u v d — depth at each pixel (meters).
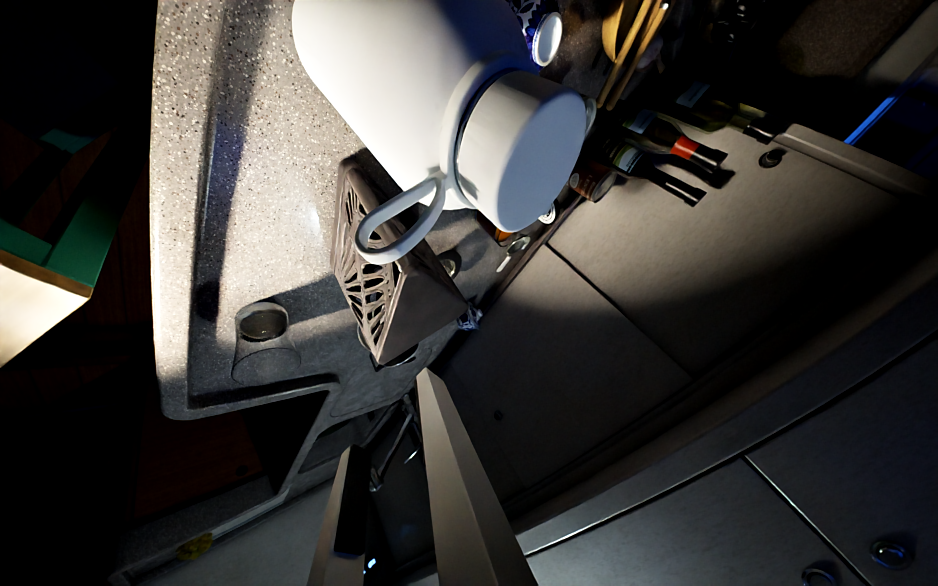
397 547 1.159
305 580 0.950
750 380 0.435
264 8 0.170
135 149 0.328
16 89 0.368
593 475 0.609
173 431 0.804
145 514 0.637
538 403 0.737
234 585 0.820
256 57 0.184
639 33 0.382
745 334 0.475
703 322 0.520
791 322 0.417
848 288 0.367
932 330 0.237
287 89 0.209
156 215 0.190
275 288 0.335
